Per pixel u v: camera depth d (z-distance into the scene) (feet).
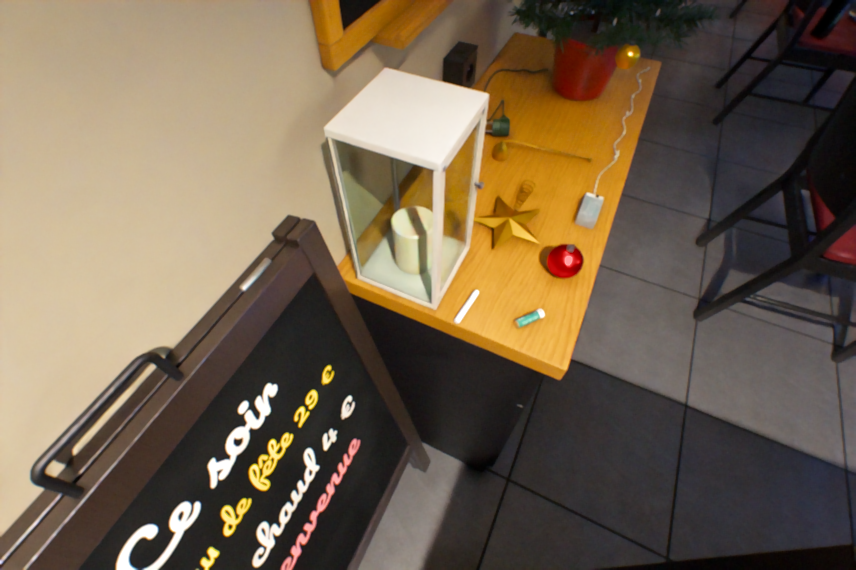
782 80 8.478
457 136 1.583
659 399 4.693
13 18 0.847
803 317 5.299
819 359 4.969
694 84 8.410
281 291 1.738
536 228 2.640
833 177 3.797
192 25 1.183
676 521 4.008
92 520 1.260
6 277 0.992
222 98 1.357
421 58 2.538
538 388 4.774
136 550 1.453
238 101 1.418
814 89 7.728
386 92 1.756
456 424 3.485
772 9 10.328
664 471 4.263
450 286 2.385
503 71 3.724
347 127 1.617
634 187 6.686
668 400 4.687
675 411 4.615
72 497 1.225
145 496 1.432
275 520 2.146
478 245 2.561
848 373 4.867
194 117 1.290
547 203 2.768
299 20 1.539
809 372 4.875
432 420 3.696
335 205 2.231
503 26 3.790
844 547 1.081
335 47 1.674
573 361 4.965
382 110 1.681
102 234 1.160
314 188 2.000
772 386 4.778
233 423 1.715
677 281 5.625
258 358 1.751
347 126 1.620
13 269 0.999
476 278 2.417
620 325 5.239
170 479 1.506
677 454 4.357
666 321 5.270
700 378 4.835
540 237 2.597
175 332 1.527
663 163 7.021
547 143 3.134
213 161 1.412
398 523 4.002
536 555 3.853
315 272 1.909
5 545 1.176
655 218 6.294
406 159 1.548
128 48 1.055
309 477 2.333
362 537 3.223
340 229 2.373
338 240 2.397
